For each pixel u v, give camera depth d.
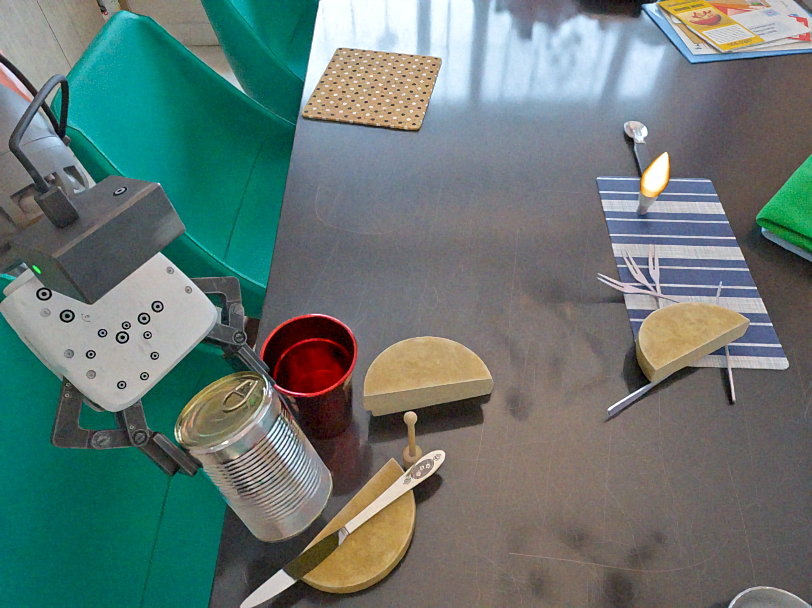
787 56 1.092
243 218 1.249
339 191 0.866
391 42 1.140
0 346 0.670
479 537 0.554
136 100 1.010
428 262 0.775
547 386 0.656
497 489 0.583
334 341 0.580
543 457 0.603
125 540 0.807
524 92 1.026
